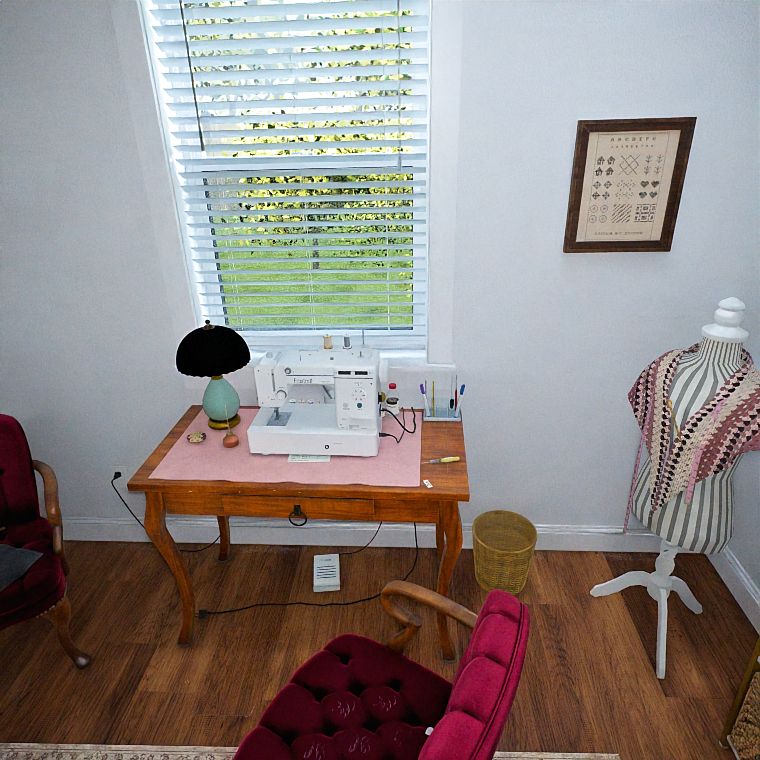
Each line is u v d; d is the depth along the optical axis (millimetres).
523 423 2221
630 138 1741
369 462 1799
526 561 2166
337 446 1804
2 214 1981
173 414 2301
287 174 1916
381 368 1753
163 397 2269
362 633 2102
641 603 2194
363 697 1406
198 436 1932
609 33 1639
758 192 1801
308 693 1419
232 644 2074
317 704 1389
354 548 2519
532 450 2273
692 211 1838
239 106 1832
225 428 2009
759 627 2046
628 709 1807
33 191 1939
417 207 1912
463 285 1993
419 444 1889
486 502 2400
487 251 1935
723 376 1573
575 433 2227
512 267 1954
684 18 1612
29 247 2028
